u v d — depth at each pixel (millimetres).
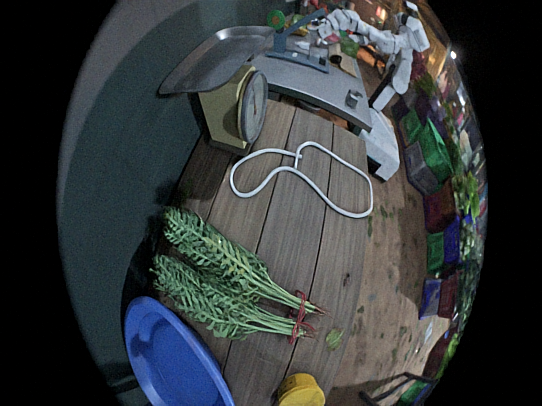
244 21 384
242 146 360
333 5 2311
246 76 256
